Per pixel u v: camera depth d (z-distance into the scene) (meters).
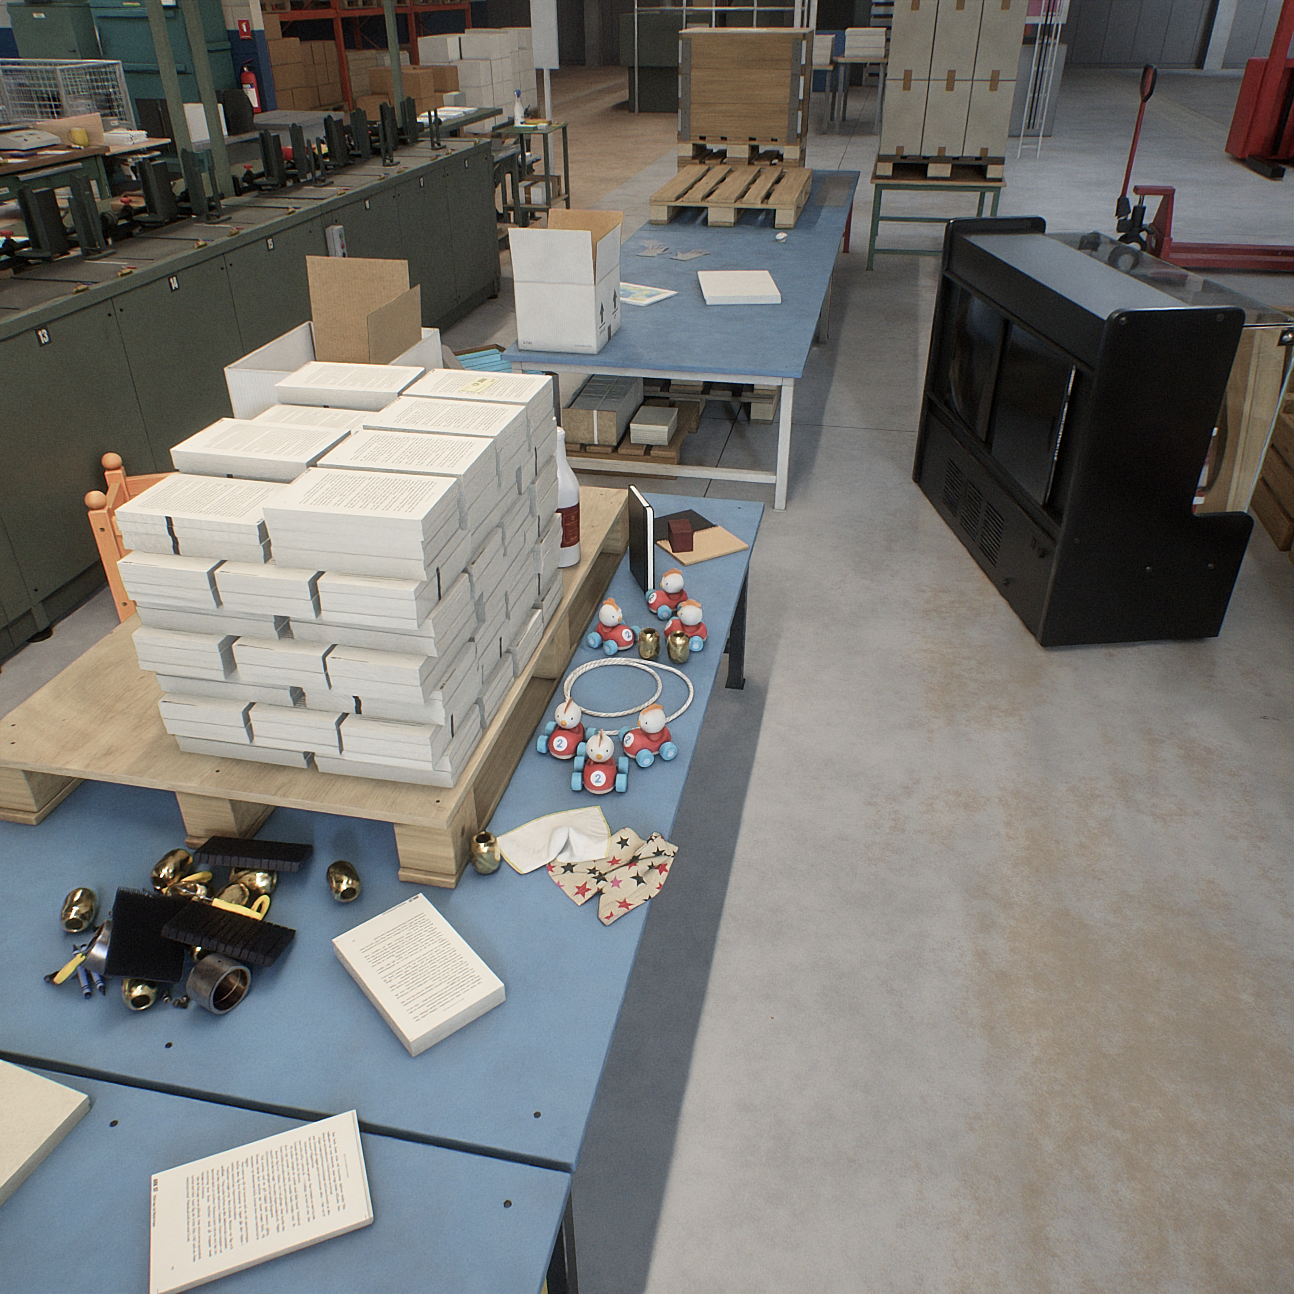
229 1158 1.226
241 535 1.442
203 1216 1.169
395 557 1.410
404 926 1.508
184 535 1.464
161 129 7.097
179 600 1.480
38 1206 1.198
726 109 6.931
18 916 1.570
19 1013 1.422
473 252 6.341
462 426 1.661
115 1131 1.275
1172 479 2.924
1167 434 2.853
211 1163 1.221
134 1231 1.173
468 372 1.891
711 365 3.801
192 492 1.523
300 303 4.512
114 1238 1.167
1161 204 7.426
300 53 12.666
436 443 1.600
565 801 1.781
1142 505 2.958
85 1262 1.146
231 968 1.401
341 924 1.551
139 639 1.533
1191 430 2.853
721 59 6.791
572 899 1.589
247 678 1.532
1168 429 2.846
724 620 2.283
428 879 1.610
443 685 1.520
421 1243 1.159
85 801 1.789
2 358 3.008
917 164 7.644
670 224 6.008
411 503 1.416
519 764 1.866
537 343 3.943
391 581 1.416
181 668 1.543
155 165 4.177
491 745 1.707
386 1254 1.150
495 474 1.640
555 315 3.875
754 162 7.181
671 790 1.804
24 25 10.291
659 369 3.831
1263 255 7.493
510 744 1.885
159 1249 1.139
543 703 1.992
